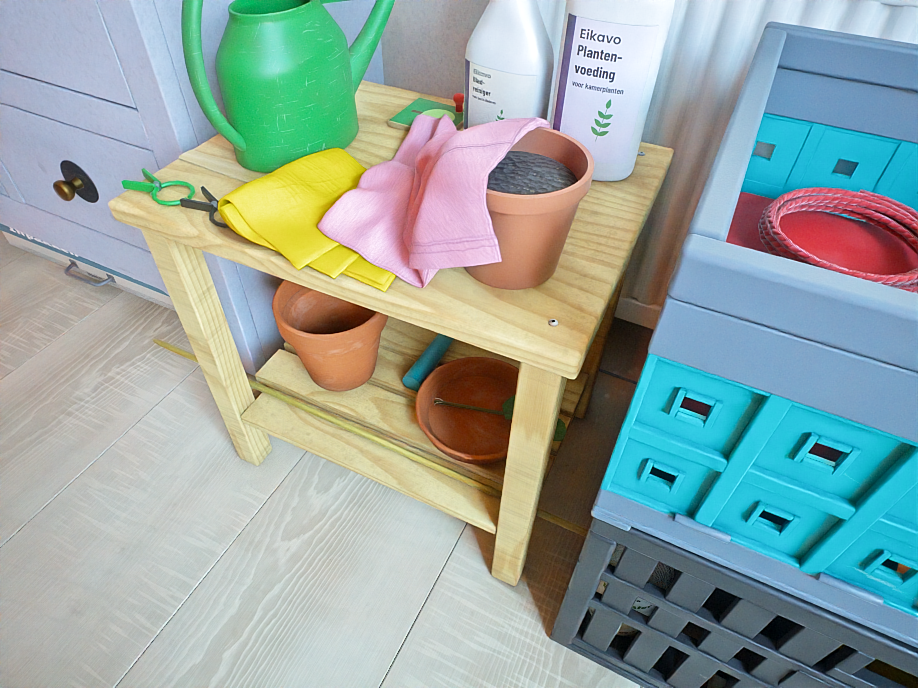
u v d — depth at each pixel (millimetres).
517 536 603
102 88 630
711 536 395
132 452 804
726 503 383
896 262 485
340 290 447
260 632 647
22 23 622
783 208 497
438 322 423
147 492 762
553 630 628
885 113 491
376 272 441
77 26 587
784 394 300
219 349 640
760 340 286
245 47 478
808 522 360
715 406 330
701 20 575
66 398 866
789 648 453
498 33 508
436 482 654
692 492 391
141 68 582
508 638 647
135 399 867
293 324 714
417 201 435
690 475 381
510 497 559
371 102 652
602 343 742
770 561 391
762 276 264
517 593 680
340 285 444
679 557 436
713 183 313
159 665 623
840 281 258
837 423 305
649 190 536
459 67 896
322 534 726
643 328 987
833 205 515
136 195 517
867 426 292
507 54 511
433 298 430
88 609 661
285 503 755
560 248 427
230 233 481
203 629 648
